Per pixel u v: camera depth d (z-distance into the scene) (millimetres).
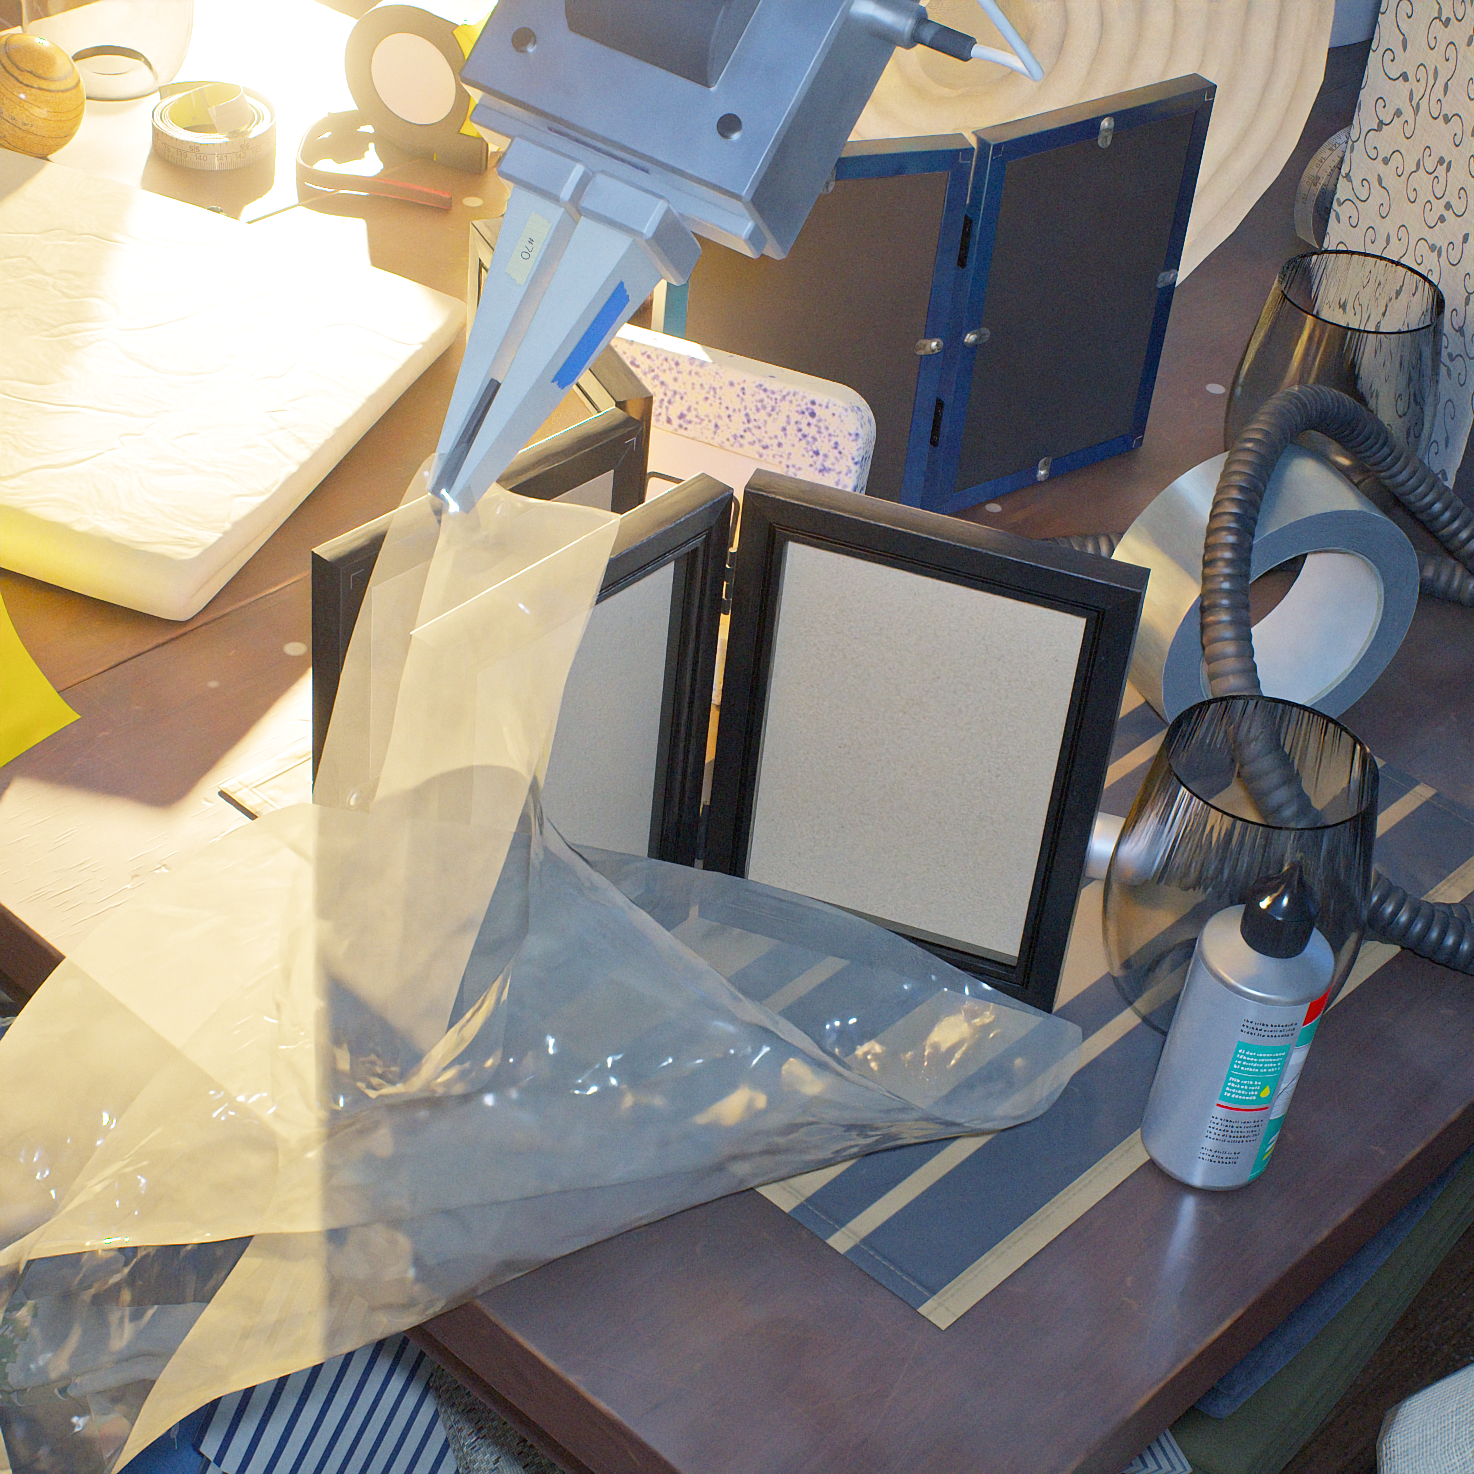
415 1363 1464
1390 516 1248
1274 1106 893
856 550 886
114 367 1200
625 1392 830
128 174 1393
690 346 1053
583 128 690
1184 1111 899
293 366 1215
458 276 1343
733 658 926
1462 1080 967
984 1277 876
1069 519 1223
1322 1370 1737
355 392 1205
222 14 1546
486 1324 852
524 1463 1341
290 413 1187
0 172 1324
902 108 1228
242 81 1484
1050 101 1240
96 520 1111
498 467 705
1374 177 1301
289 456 1162
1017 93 1234
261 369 1210
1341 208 1333
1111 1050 962
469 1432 1367
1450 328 1227
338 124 1442
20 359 1198
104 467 1140
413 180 1415
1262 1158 911
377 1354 1480
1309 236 1441
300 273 1278
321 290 1268
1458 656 1168
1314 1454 1761
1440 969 1012
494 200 1406
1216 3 1225
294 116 1458
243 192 1389
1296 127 1266
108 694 1067
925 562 881
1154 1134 916
